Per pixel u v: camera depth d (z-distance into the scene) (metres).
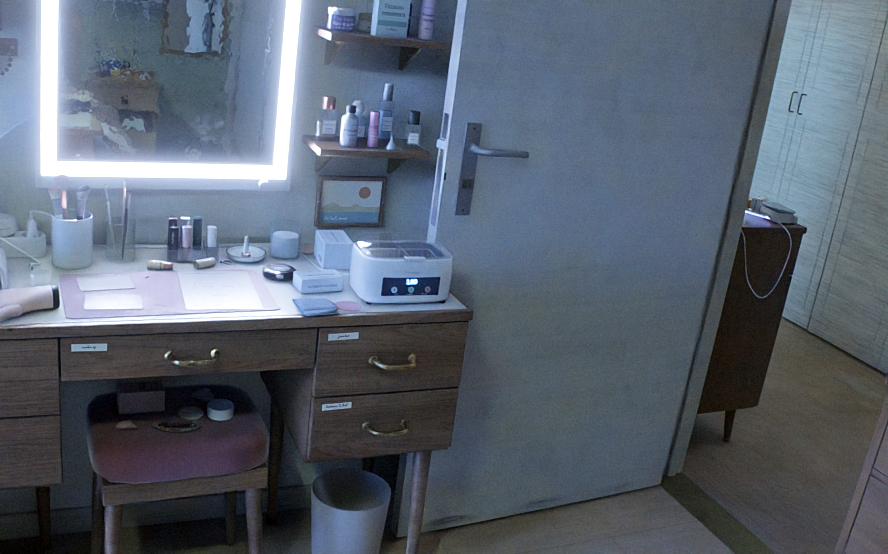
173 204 2.037
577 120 2.169
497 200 2.143
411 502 2.102
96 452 1.779
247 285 1.862
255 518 1.952
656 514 2.649
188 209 2.055
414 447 1.975
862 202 4.014
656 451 2.729
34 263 1.812
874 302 3.965
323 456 1.890
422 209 2.295
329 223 2.191
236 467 1.869
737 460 3.025
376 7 1.941
